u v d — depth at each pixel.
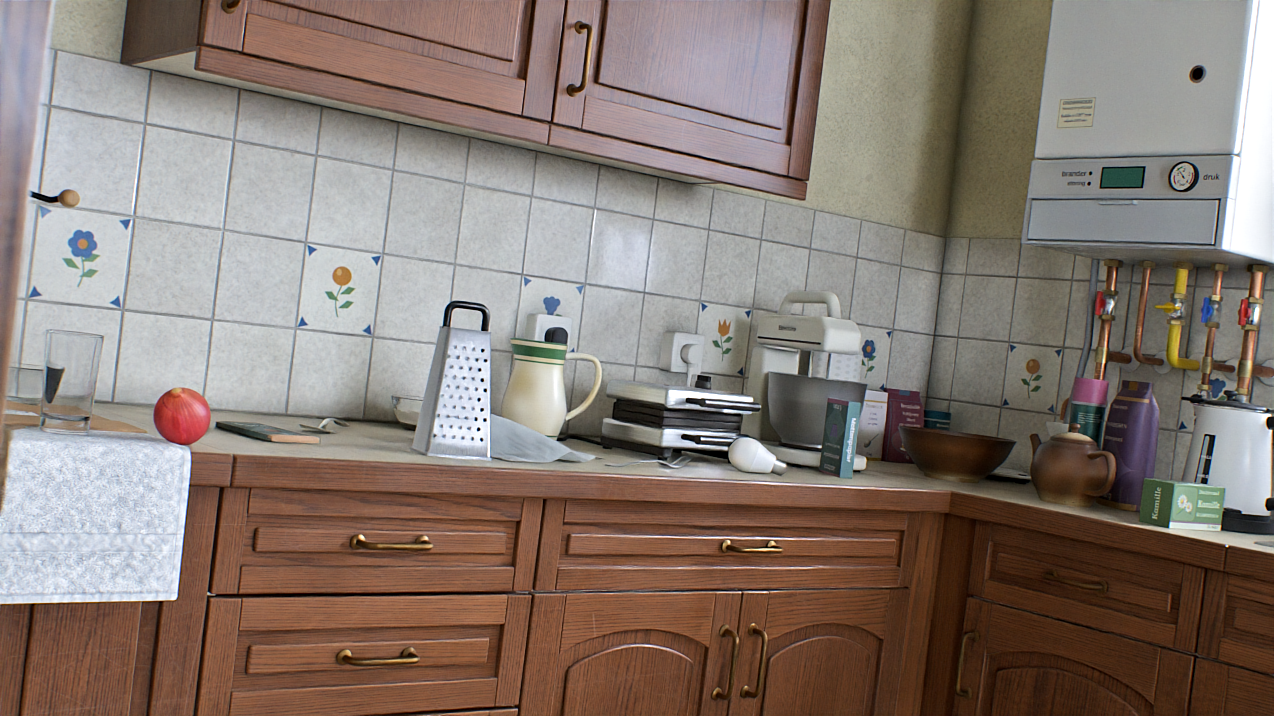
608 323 2.960
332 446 2.113
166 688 1.850
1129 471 2.724
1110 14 2.852
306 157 2.533
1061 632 2.525
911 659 2.736
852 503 2.546
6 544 1.677
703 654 2.416
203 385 2.457
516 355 2.609
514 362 2.830
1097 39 2.871
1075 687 2.497
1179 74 2.723
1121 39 2.828
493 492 2.092
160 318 2.401
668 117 2.582
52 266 2.289
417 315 2.692
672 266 3.048
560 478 2.161
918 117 3.473
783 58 2.739
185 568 1.852
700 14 2.610
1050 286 3.310
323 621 1.976
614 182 2.939
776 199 3.217
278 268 2.519
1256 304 2.806
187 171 2.408
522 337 2.836
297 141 2.521
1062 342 3.272
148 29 2.239
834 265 3.337
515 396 2.585
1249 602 2.277
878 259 3.423
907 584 2.694
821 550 2.552
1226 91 2.646
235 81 2.384
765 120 2.725
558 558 2.220
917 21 3.444
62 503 1.714
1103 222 2.820
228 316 2.471
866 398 3.273
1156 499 2.476
